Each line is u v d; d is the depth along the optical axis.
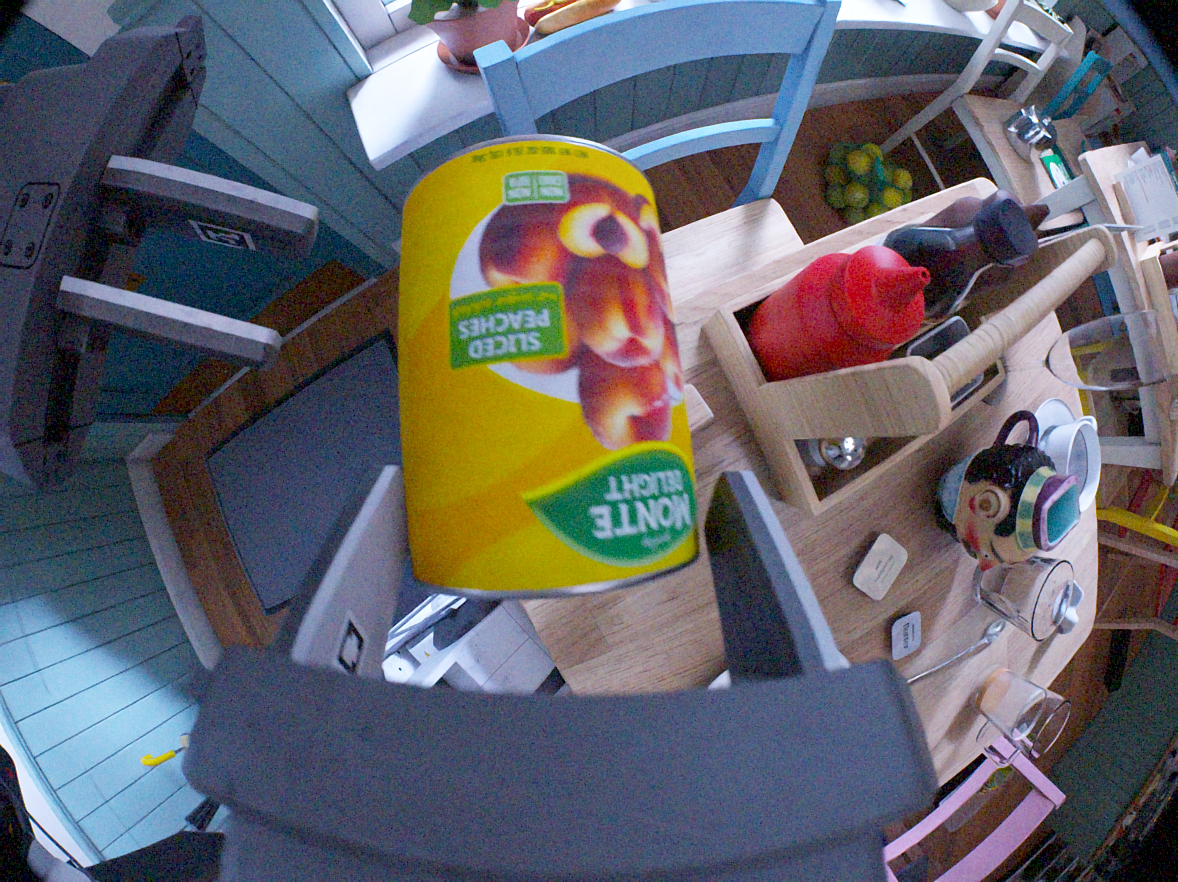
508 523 0.088
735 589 0.090
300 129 0.531
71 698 0.475
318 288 1.025
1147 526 0.418
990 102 0.603
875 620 0.354
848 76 0.923
